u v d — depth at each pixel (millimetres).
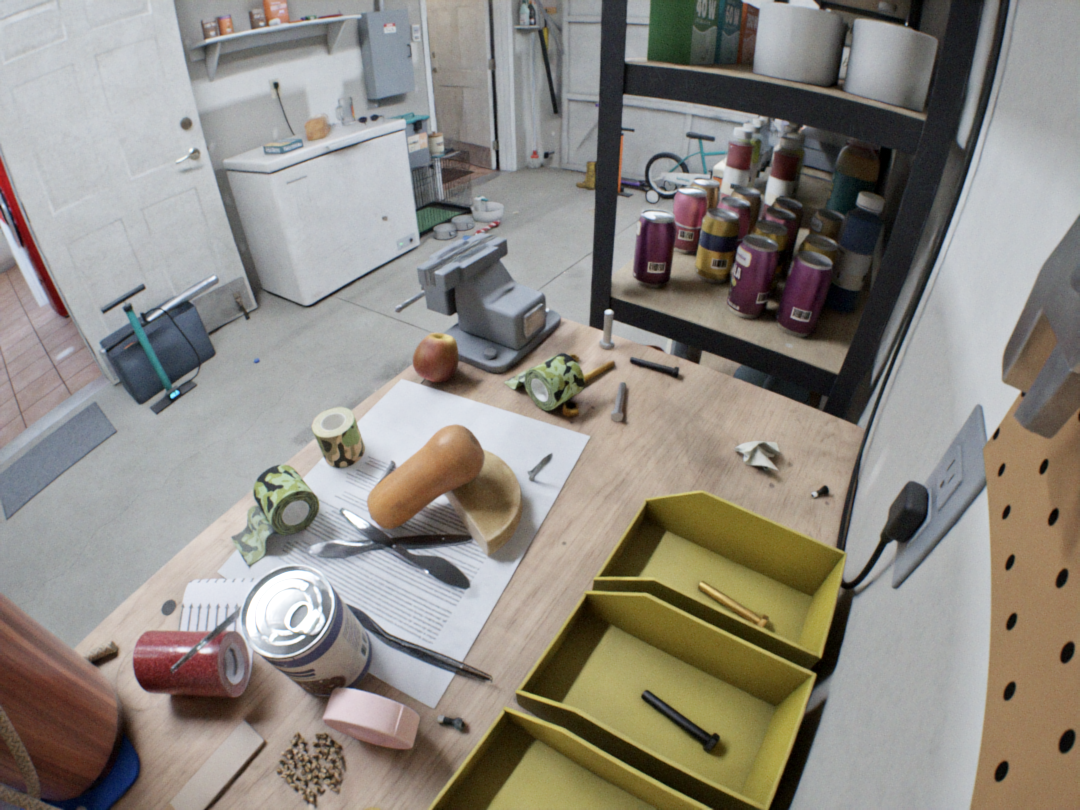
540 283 2777
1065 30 164
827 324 754
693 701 366
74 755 250
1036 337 103
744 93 512
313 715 358
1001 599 127
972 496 217
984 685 139
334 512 514
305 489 477
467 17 3742
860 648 296
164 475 1734
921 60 419
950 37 341
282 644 312
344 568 464
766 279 705
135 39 1486
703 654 367
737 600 432
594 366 699
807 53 487
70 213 1655
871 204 657
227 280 2458
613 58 565
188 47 1836
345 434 536
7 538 1446
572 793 317
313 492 491
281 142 2190
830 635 381
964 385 289
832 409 691
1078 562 93
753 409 631
